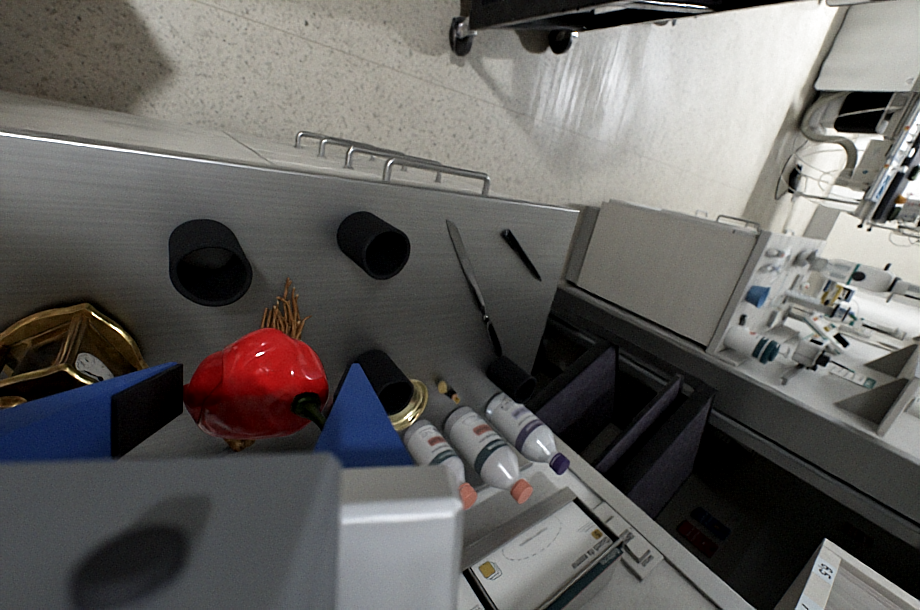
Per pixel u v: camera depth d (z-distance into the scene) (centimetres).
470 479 75.1
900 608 39.0
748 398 151.2
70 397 9.4
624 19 136.3
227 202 37.4
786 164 396.0
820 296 273.9
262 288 42.4
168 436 42.5
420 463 61.3
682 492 291.1
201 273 37.1
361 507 5.2
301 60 111.5
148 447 41.7
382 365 51.6
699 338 173.9
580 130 192.9
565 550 58.6
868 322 294.9
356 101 124.7
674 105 234.0
